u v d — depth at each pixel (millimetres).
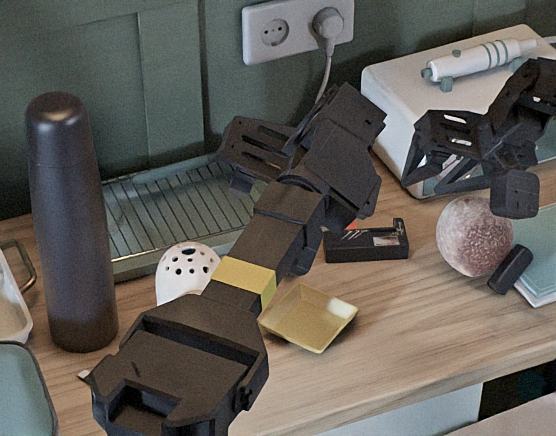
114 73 1730
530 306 1590
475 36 1886
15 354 1467
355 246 1652
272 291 1026
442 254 1610
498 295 1607
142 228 1729
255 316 987
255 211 1066
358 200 1082
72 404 1509
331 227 1102
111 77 1732
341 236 1667
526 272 1612
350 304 1578
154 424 928
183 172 1749
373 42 1843
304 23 1759
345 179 1086
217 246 1666
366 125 1124
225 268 1026
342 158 1094
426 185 1716
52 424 1399
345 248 1650
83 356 1565
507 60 1735
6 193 1785
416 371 1521
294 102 1859
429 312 1591
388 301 1609
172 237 1712
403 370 1523
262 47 1760
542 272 1610
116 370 945
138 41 1713
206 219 1736
